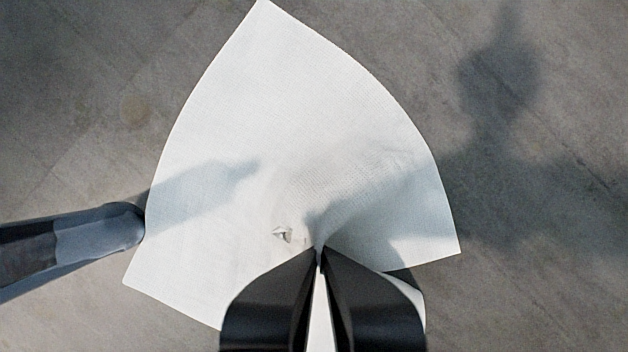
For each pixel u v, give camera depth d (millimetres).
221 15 179
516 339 185
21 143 188
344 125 173
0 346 197
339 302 79
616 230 179
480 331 185
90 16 182
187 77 182
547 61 174
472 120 178
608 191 177
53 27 183
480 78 176
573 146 177
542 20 173
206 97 181
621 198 177
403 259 183
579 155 177
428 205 178
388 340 60
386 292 73
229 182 183
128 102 184
